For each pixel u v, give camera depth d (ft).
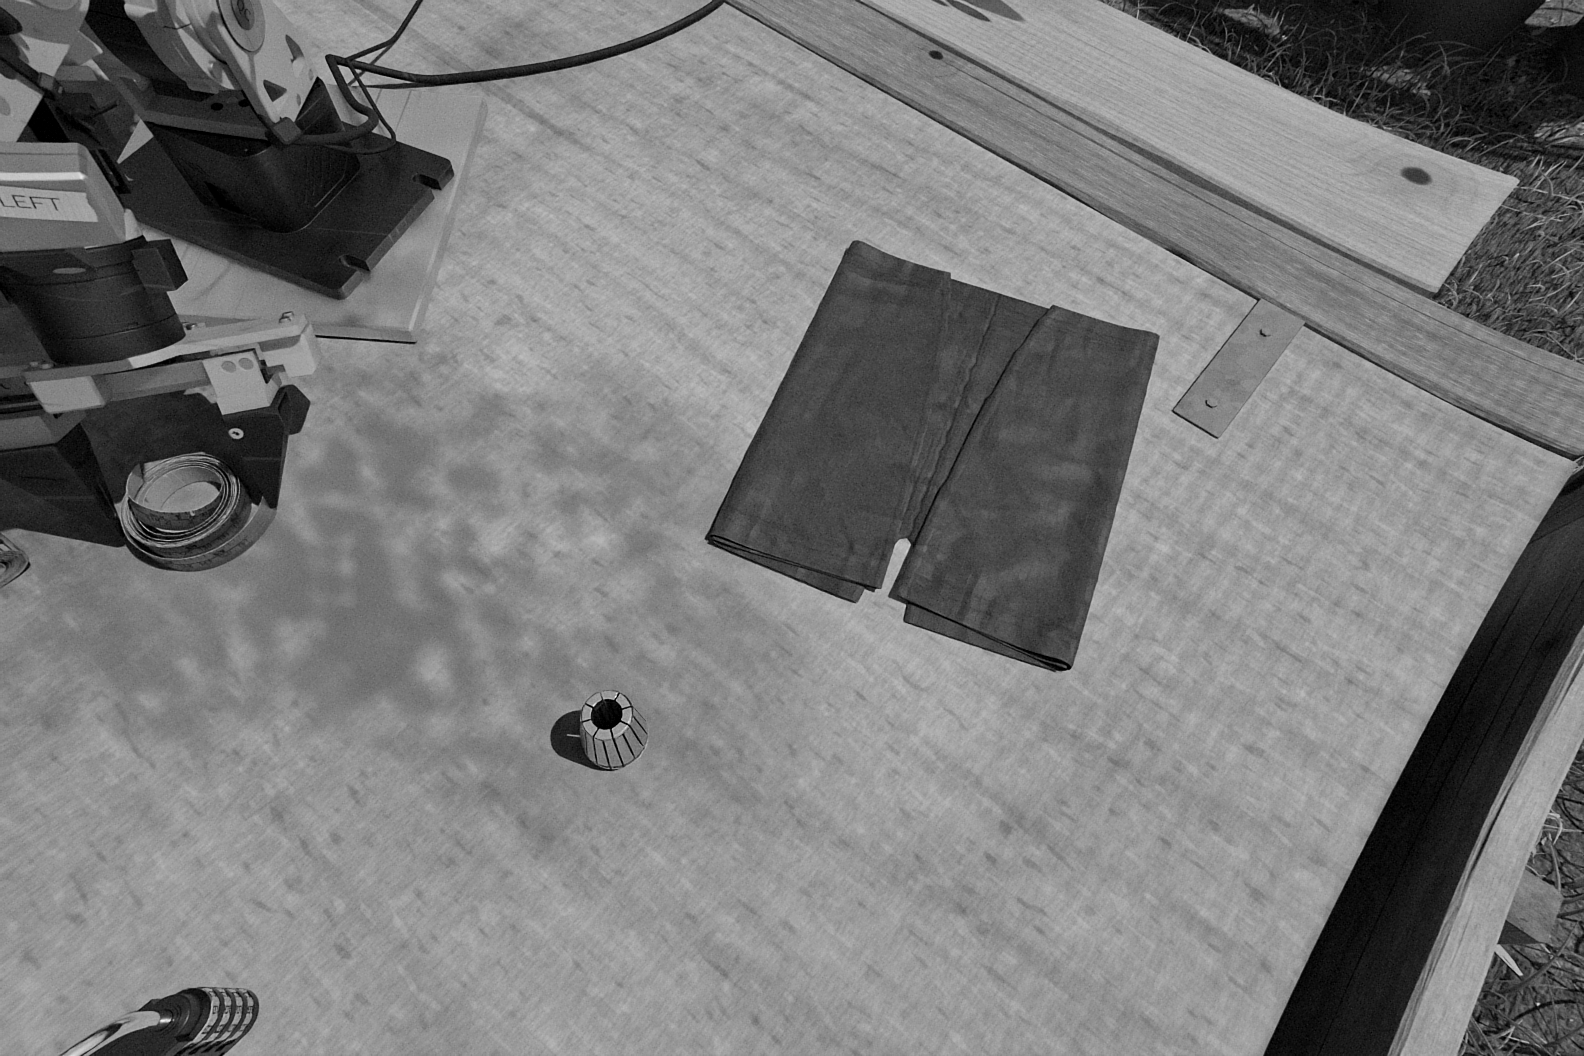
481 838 1.458
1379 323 2.024
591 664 1.601
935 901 1.441
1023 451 1.830
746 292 2.017
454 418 1.831
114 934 1.382
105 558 1.660
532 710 1.558
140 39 1.582
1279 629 1.684
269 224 1.925
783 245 2.087
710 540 1.724
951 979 1.390
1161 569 1.733
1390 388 1.957
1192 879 1.472
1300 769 1.563
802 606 1.668
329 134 1.873
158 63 1.618
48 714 1.528
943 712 1.585
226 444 1.782
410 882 1.424
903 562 1.718
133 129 2.168
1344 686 1.637
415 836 1.456
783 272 2.049
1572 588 1.980
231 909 1.398
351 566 1.668
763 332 1.966
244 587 1.644
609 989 1.365
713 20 2.459
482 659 1.597
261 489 1.662
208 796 1.473
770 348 1.947
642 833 1.471
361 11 2.415
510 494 1.755
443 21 2.412
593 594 1.663
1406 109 6.943
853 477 1.786
